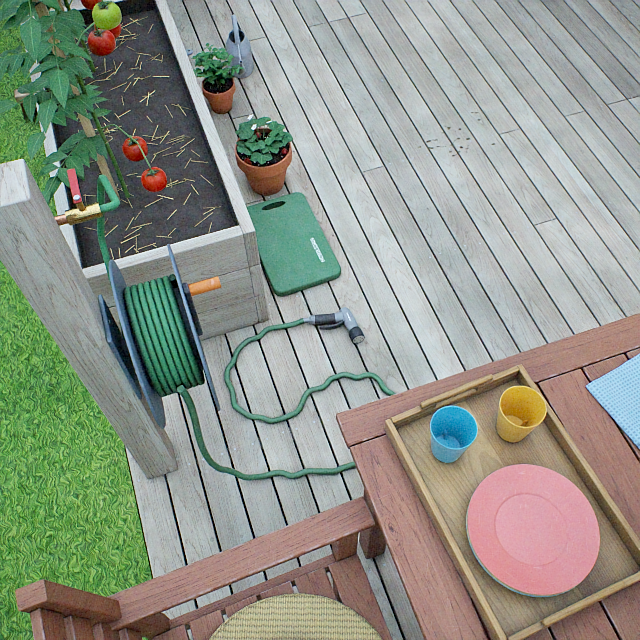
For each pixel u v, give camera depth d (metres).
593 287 2.320
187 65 2.264
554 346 1.356
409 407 1.293
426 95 2.840
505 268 2.369
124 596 1.202
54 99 1.664
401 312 2.284
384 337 2.245
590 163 2.620
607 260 2.379
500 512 1.156
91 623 1.141
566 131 2.713
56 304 1.253
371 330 2.249
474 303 2.296
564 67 2.915
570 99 2.810
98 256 1.927
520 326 2.246
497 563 1.105
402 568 1.140
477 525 1.136
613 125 2.726
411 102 2.819
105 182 1.318
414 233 2.459
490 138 2.702
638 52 2.957
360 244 2.438
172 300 1.424
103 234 1.534
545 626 1.041
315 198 2.555
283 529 1.257
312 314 2.288
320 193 2.568
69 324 1.311
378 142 2.702
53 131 2.118
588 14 3.102
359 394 2.128
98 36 1.680
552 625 1.090
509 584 1.082
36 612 0.980
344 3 3.182
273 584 1.432
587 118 2.750
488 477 1.174
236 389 2.146
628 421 1.256
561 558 1.113
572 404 1.290
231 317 2.188
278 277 2.331
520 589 1.078
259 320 2.256
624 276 2.342
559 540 1.130
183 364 1.428
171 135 2.175
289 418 2.081
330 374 2.167
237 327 2.246
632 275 2.343
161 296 1.434
